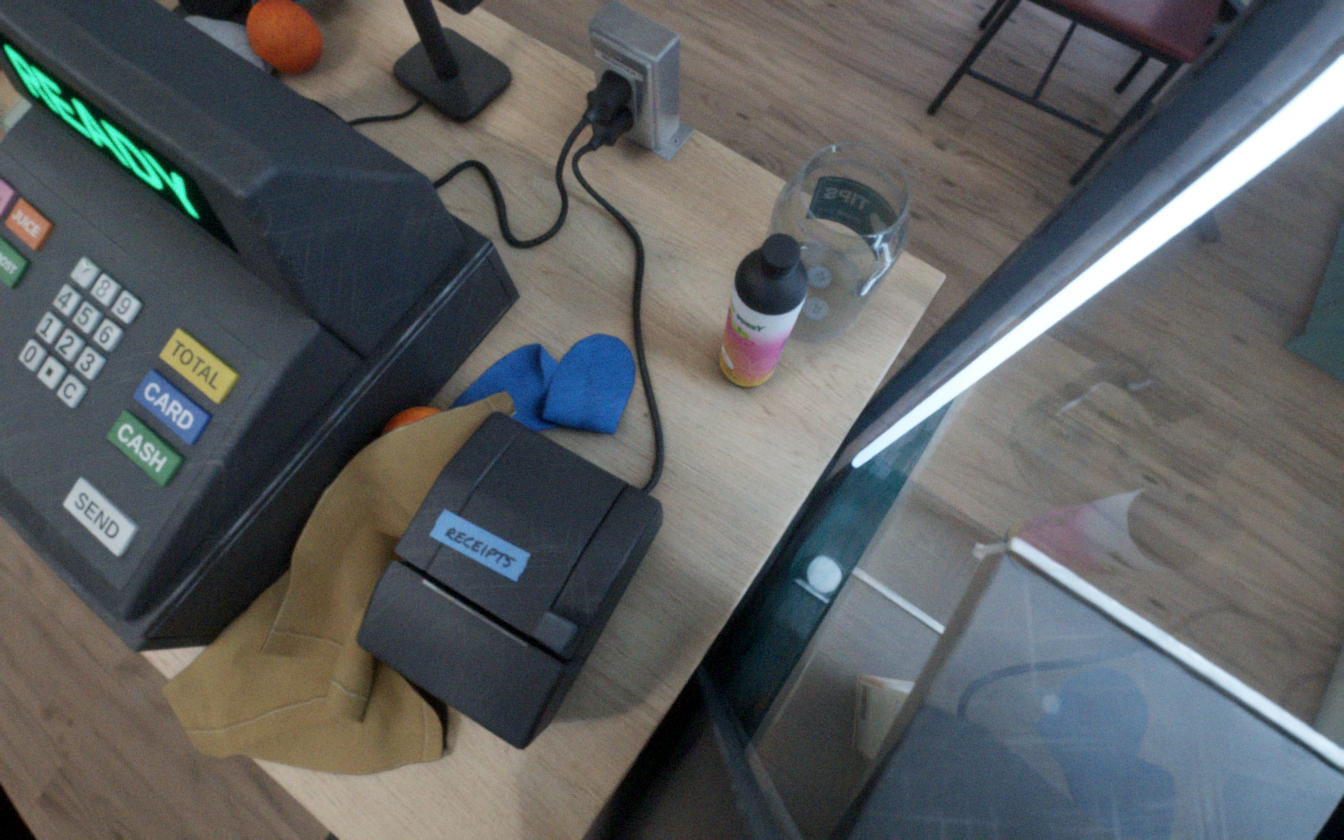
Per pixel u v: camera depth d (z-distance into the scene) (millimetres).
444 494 441
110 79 350
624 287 638
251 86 422
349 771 498
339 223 392
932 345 665
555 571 426
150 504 425
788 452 587
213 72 410
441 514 438
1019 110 1832
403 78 701
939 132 1805
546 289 637
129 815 1270
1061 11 1418
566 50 1890
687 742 504
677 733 591
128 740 1315
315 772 504
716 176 679
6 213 471
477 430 466
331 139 408
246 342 429
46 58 359
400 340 502
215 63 427
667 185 675
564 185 675
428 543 435
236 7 732
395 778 503
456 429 530
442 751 510
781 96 1841
